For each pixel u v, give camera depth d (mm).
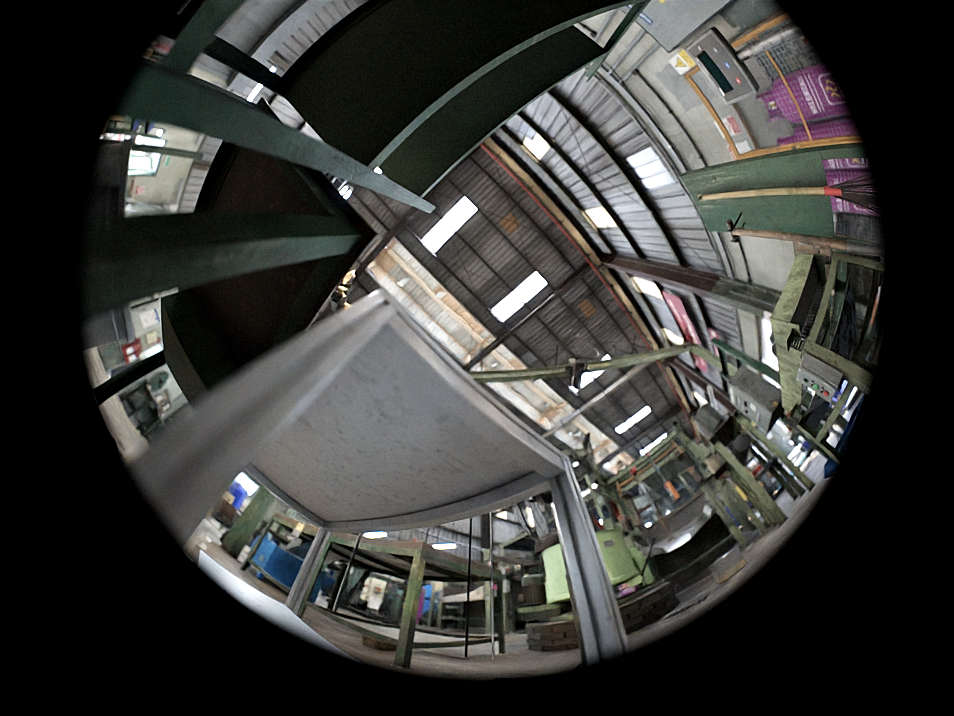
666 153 2382
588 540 168
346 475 377
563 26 316
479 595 1274
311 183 333
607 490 2632
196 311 380
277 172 350
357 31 322
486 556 1885
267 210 365
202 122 69
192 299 380
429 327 10403
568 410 11470
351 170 333
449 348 9766
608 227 6298
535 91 689
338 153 273
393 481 371
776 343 387
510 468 353
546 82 682
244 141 127
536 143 5842
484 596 1257
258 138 140
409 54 347
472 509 340
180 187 2212
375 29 325
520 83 686
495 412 306
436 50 346
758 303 1914
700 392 7440
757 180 448
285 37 1910
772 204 427
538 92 690
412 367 268
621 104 2531
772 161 328
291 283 394
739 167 503
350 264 386
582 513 222
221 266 124
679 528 1070
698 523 748
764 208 480
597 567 119
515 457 300
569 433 11523
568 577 365
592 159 4377
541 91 689
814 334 192
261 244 163
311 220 262
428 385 273
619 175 4017
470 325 10536
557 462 319
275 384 102
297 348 130
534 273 8774
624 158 3506
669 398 9658
